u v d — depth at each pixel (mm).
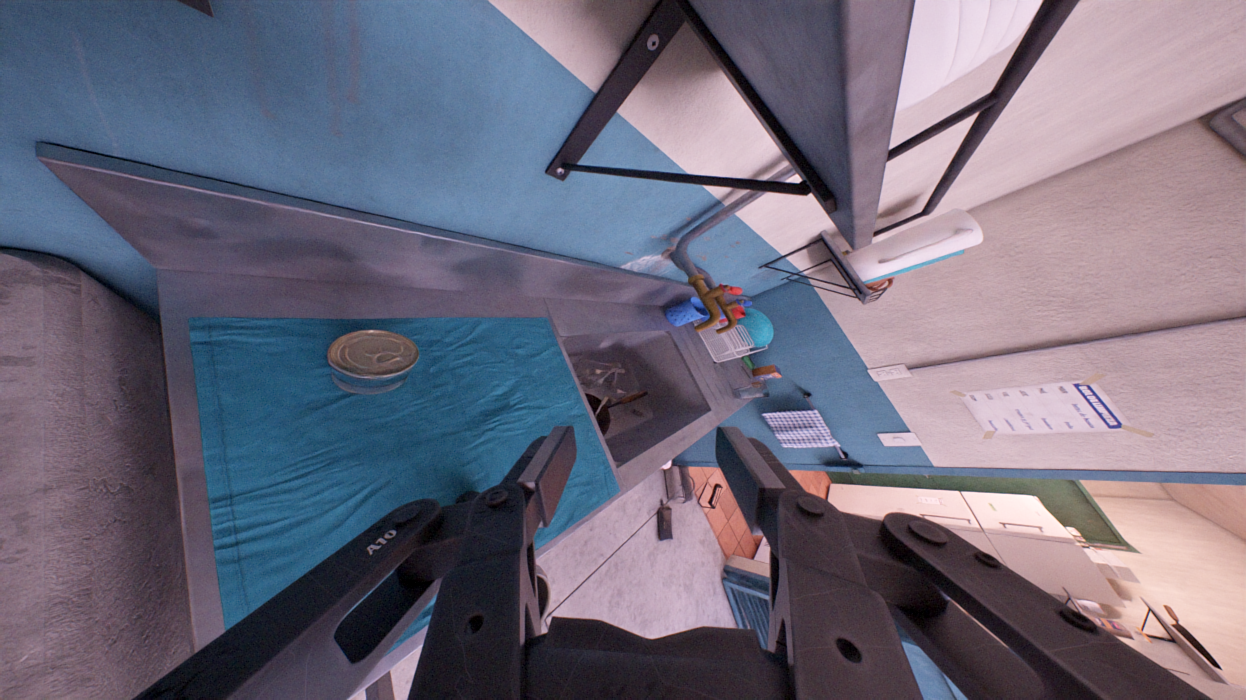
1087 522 2530
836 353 1182
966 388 953
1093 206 749
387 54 184
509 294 563
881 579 52
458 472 369
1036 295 830
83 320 248
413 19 171
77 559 201
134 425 278
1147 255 711
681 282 825
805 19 59
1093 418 799
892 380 1076
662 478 1762
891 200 650
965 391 955
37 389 215
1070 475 839
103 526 221
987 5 103
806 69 75
